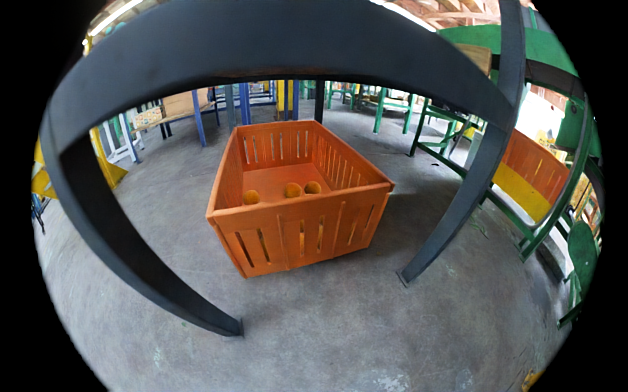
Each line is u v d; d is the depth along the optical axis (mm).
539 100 1520
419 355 245
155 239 450
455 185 888
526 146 371
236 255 344
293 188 633
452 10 1481
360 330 318
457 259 467
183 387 125
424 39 52
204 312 185
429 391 153
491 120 107
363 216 408
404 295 387
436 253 313
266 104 1746
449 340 255
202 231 520
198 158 980
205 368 194
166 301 119
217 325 206
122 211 83
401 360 244
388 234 568
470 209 232
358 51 53
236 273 419
